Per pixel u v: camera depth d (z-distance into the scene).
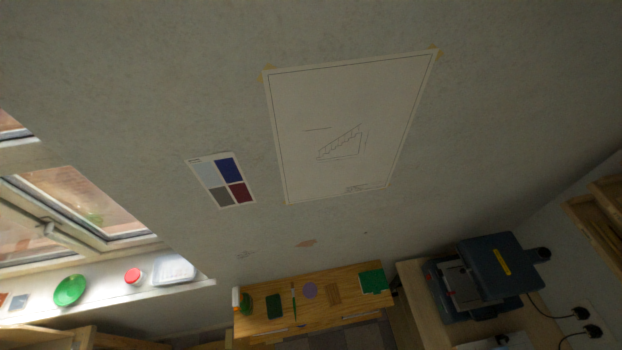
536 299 1.263
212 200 0.695
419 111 0.572
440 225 1.137
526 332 1.192
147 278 1.161
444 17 0.418
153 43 0.373
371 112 0.547
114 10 0.335
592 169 0.963
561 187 1.044
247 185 0.666
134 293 1.129
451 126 0.631
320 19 0.387
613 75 0.592
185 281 1.148
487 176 0.862
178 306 1.388
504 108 0.614
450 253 1.398
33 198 0.857
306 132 0.559
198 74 0.420
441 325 1.219
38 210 0.885
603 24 0.481
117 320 1.391
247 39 0.391
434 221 1.088
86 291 1.140
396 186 0.808
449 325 1.218
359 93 0.503
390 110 0.553
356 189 0.778
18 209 0.858
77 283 1.153
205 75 0.423
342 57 0.441
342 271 1.328
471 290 1.172
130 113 0.453
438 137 0.655
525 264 0.964
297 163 0.635
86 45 0.360
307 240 1.010
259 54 0.412
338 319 1.490
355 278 1.307
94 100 0.423
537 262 0.972
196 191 0.653
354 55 0.442
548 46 0.498
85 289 1.145
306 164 0.644
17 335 1.023
